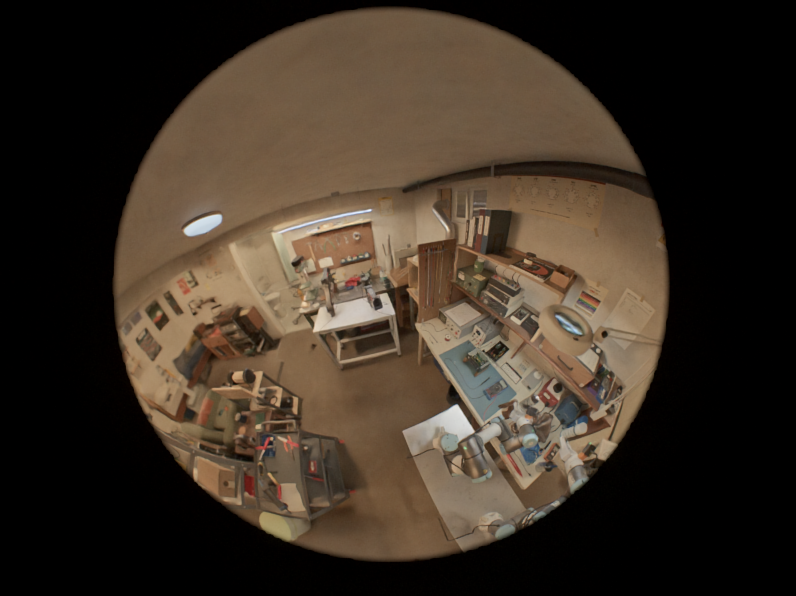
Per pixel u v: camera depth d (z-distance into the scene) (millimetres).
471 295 1041
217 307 1581
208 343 1372
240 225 1315
